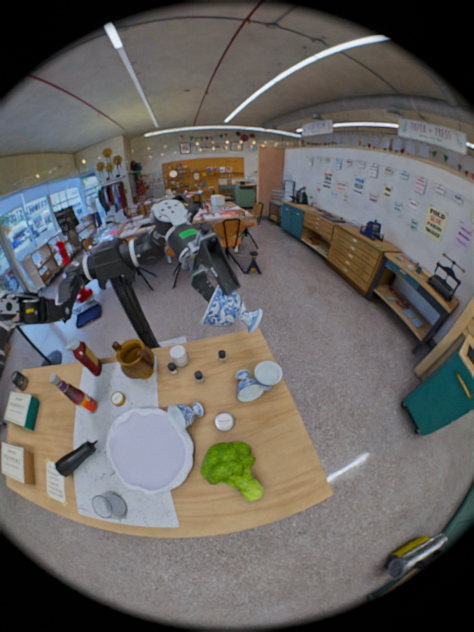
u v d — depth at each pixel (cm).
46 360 138.9
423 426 78.5
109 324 194.9
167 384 56.2
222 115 367.0
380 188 172.5
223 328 188.9
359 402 122.6
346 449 96.5
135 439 40.9
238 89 189.1
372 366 146.1
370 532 37.0
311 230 338.2
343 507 62.7
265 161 369.9
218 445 35.2
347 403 123.9
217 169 646.9
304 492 30.8
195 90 181.6
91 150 348.1
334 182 257.0
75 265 48.5
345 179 229.3
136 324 76.7
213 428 46.2
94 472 30.9
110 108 155.8
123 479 30.6
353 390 131.5
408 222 151.7
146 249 54.8
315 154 265.1
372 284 208.3
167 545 47.0
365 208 217.1
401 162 115.1
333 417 117.3
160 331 186.8
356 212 238.9
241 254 311.6
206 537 56.1
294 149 316.0
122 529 19.1
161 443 41.1
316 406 126.0
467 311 66.8
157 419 45.8
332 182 261.7
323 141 464.5
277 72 109.2
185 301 221.5
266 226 436.4
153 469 35.1
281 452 40.3
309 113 238.0
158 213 27.9
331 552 34.5
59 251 172.0
